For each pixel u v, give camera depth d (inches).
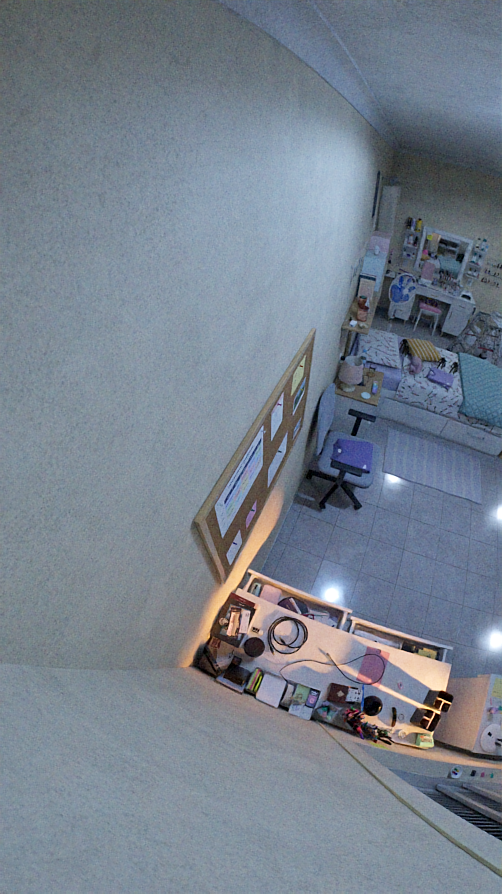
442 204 126.07
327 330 61.20
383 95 28.13
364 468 86.56
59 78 4.67
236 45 9.03
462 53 9.79
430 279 159.37
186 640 37.59
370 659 47.26
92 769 6.46
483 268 138.93
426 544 89.83
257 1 7.14
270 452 44.13
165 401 17.25
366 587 83.05
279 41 10.88
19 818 2.78
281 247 25.00
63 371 10.24
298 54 13.22
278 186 20.13
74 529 13.13
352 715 38.28
